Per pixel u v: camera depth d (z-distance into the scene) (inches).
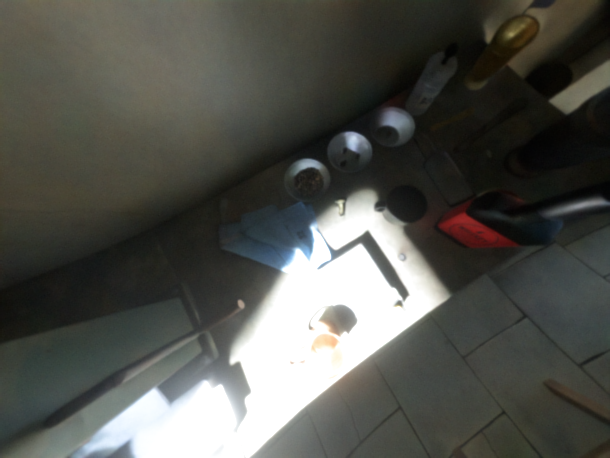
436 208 19.36
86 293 17.51
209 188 18.22
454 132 21.18
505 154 20.59
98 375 10.31
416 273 17.97
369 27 13.79
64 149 10.87
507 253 18.44
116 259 18.09
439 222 18.02
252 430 15.44
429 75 17.89
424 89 18.95
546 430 44.82
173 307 15.55
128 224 17.16
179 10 8.77
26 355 9.20
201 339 16.04
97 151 11.43
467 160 20.49
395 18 14.53
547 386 45.70
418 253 18.37
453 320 48.43
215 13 9.26
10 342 9.13
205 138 13.59
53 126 10.04
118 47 8.83
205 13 9.13
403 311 15.98
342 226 18.89
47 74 8.82
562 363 47.24
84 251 17.74
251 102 13.14
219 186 18.73
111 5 8.13
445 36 19.45
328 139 20.99
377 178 20.03
